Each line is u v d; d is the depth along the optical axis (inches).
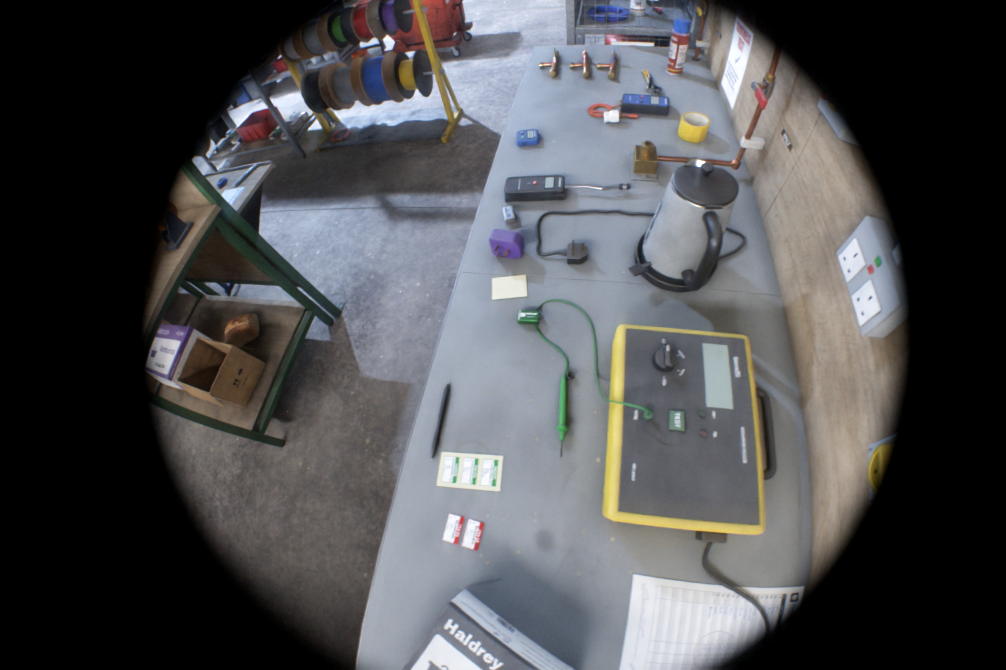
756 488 17.34
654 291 28.21
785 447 21.43
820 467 19.31
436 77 90.67
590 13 54.08
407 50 129.63
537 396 25.18
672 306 27.38
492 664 15.14
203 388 58.70
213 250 56.09
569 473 22.49
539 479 22.53
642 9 53.44
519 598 19.36
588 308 28.16
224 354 63.04
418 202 89.73
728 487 17.59
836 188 19.37
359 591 49.41
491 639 15.73
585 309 28.15
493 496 22.34
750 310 26.42
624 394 20.71
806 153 22.77
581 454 22.97
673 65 43.38
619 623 18.10
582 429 23.73
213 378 60.87
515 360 26.72
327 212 93.07
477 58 129.96
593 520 21.01
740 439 18.65
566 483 22.23
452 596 19.73
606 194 34.06
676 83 43.38
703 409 19.72
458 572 20.37
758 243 29.36
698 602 18.00
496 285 30.21
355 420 63.22
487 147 97.81
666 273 27.05
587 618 18.44
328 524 54.77
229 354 53.97
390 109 117.28
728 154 35.35
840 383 18.57
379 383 66.27
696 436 19.07
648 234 27.05
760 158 30.76
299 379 68.73
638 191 33.81
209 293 75.56
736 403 19.62
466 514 21.98
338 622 47.15
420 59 87.76
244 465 61.06
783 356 24.35
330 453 60.69
